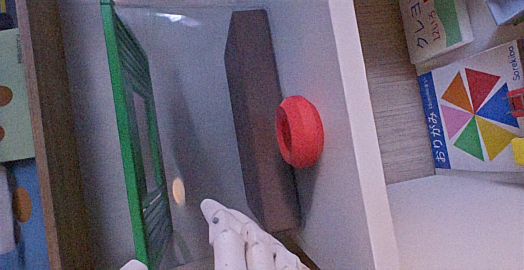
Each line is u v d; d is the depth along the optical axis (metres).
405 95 0.475
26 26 0.335
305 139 0.183
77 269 0.359
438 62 0.436
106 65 0.429
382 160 0.460
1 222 0.358
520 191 0.319
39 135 0.330
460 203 0.311
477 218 0.262
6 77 0.346
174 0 0.453
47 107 0.348
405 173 0.465
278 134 0.224
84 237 0.391
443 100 0.430
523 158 0.298
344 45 0.158
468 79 0.385
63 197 0.353
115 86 0.222
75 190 0.386
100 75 0.427
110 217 0.415
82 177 0.413
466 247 0.211
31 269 0.354
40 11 0.367
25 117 0.343
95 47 0.428
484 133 0.375
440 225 0.260
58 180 0.347
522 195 0.305
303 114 0.185
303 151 0.187
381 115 0.465
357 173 0.156
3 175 0.360
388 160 0.462
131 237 0.418
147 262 0.218
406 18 0.461
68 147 0.386
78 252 0.369
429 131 0.465
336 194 0.186
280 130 0.222
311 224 0.245
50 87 0.363
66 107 0.398
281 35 0.247
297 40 0.213
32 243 0.355
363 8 0.473
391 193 0.401
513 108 0.302
